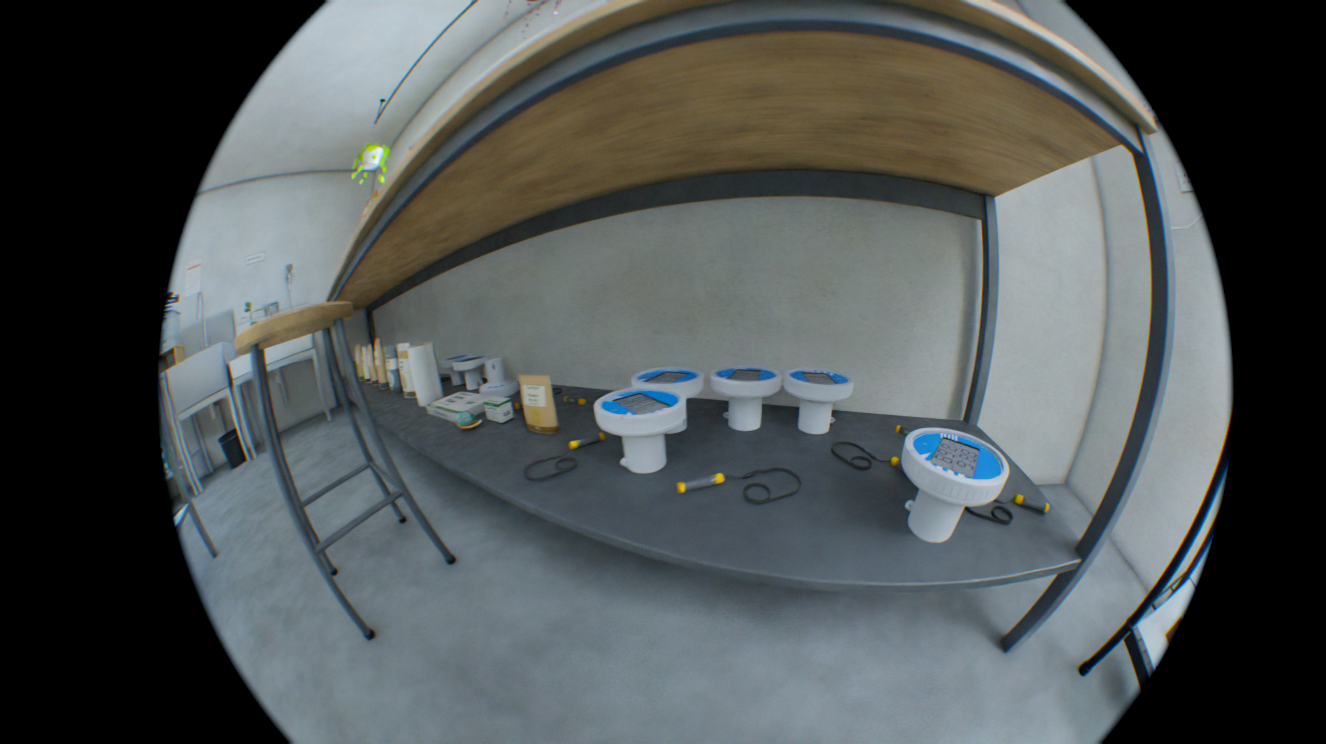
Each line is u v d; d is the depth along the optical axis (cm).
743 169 62.6
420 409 82.2
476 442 61.1
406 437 60.8
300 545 30.1
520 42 66.9
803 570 30.2
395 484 42.0
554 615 44.7
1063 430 52.5
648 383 60.3
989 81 10.9
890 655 32.3
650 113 36.5
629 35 16.4
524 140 37.4
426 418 74.4
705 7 13.3
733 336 85.6
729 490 46.6
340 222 123.5
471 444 60.0
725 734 24.7
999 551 24.0
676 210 79.1
